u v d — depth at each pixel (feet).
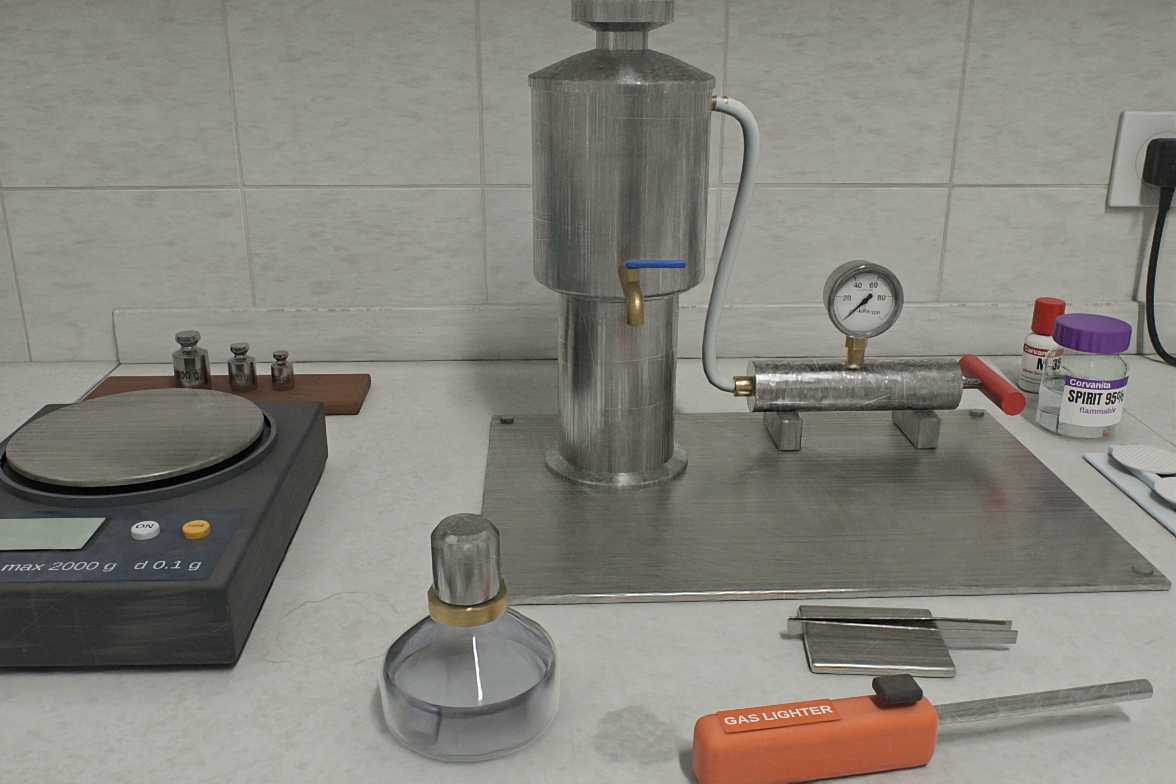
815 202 3.092
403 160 2.997
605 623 1.836
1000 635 1.740
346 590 1.934
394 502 2.274
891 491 2.291
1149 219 3.154
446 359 3.160
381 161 2.995
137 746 1.523
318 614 1.857
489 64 2.918
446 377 3.027
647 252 2.097
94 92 2.894
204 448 2.011
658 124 2.016
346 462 2.469
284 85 2.912
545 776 1.472
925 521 2.159
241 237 3.051
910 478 2.354
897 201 3.102
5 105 2.894
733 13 2.900
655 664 1.723
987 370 2.567
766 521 2.157
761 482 2.331
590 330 2.215
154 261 3.063
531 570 1.967
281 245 3.064
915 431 2.511
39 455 1.975
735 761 1.411
